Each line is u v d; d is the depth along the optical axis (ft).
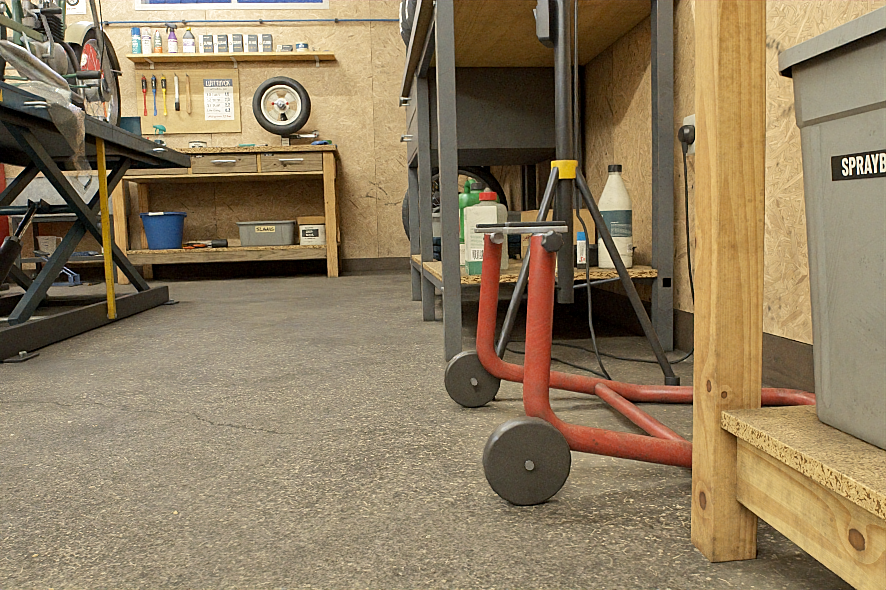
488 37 6.444
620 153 6.739
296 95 16.159
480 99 7.675
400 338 6.600
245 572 2.113
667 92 5.335
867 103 1.524
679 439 2.879
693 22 5.101
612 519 2.427
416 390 4.463
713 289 2.017
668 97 5.339
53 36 8.707
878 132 1.513
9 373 5.354
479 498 2.654
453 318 5.338
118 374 5.219
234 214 17.097
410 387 4.552
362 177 17.327
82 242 16.788
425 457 3.150
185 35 16.210
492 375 3.973
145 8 16.392
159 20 16.464
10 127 6.475
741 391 2.037
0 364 5.754
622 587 1.966
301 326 7.620
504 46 6.784
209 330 7.497
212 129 16.793
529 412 2.636
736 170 1.969
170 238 15.337
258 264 17.279
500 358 4.187
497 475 2.534
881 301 1.566
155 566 2.160
